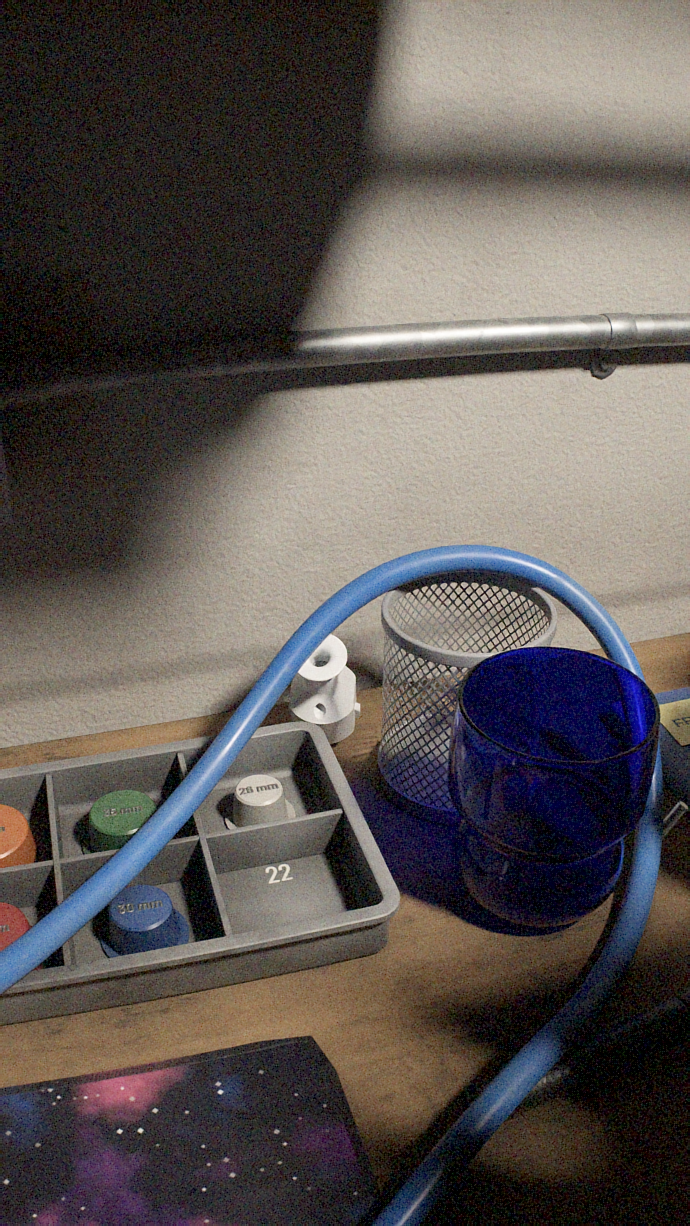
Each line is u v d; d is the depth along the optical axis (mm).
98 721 563
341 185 456
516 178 476
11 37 380
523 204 484
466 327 494
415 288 492
